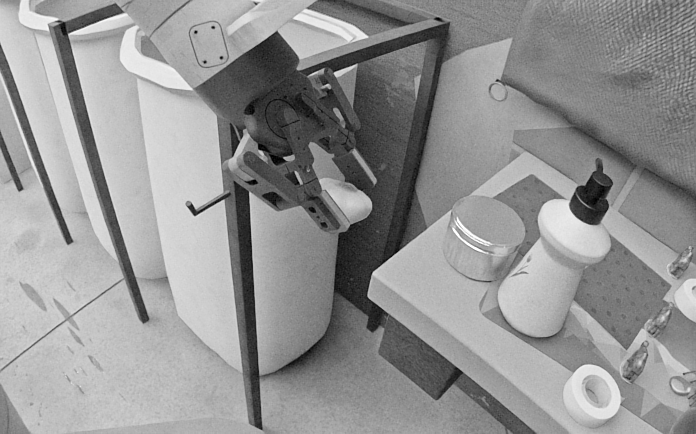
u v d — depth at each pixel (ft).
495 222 1.493
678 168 1.431
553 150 1.903
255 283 2.685
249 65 0.956
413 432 3.430
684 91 1.283
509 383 1.403
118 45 2.297
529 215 1.760
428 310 1.516
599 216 1.070
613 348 1.446
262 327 3.012
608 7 1.314
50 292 4.081
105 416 3.485
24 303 4.025
